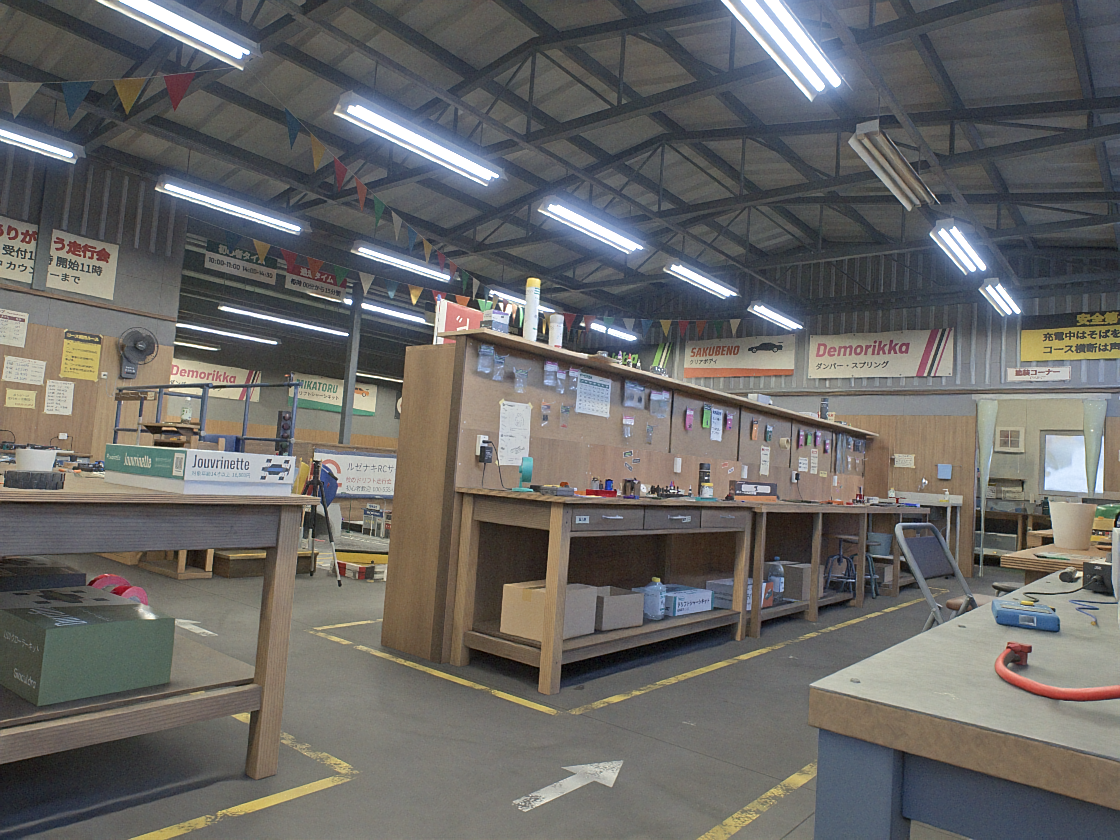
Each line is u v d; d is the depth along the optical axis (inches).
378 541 306.43
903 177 189.36
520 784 81.01
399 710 102.20
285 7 157.06
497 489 129.95
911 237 356.81
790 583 202.87
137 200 284.23
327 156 284.94
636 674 129.51
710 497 165.56
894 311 362.84
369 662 125.15
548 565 116.44
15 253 253.84
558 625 115.26
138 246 284.65
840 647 163.90
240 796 73.59
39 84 170.45
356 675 117.16
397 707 103.38
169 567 198.42
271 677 78.61
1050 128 195.58
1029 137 226.37
